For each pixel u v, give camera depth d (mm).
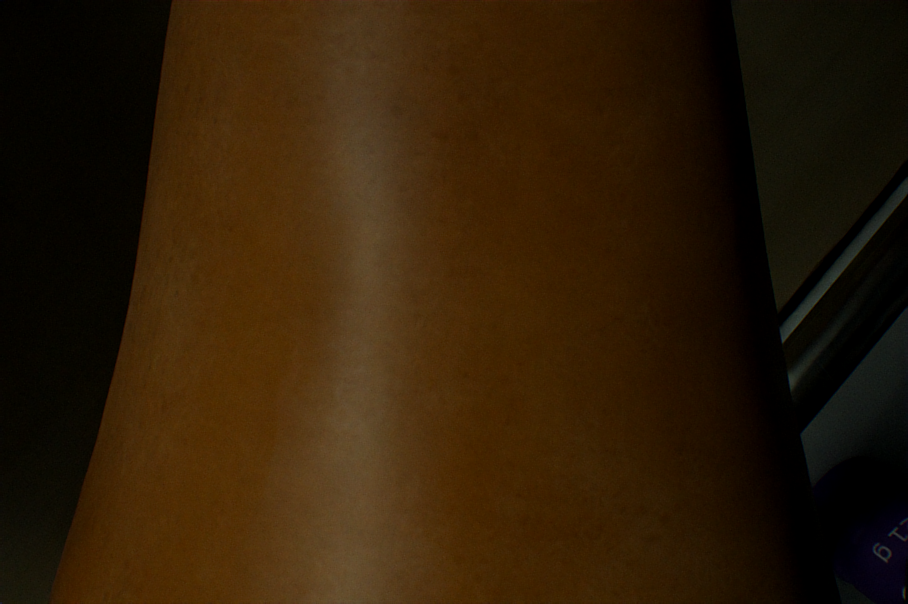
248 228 86
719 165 88
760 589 84
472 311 81
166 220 91
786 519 87
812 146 307
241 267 86
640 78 85
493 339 81
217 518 83
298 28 85
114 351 244
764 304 91
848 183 317
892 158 321
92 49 222
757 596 84
